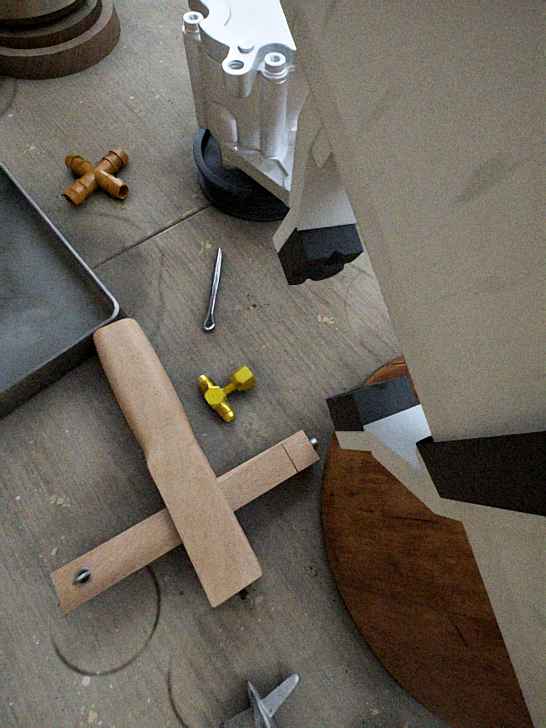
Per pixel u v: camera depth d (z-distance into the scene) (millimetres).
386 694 205
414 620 155
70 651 209
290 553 230
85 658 208
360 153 50
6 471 243
